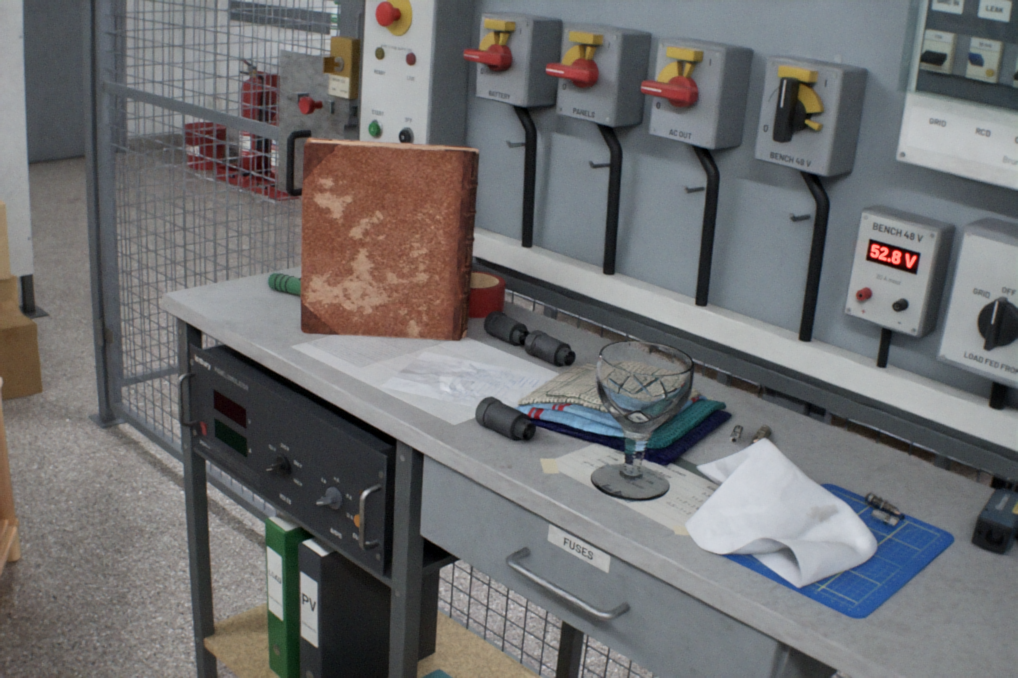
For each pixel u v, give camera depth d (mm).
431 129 1781
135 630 2280
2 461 2379
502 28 1607
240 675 1907
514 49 1628
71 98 6480
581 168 1677
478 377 1525
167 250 4904
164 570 2510
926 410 1315
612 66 1506
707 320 1527
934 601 1054
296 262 4861
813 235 1381
